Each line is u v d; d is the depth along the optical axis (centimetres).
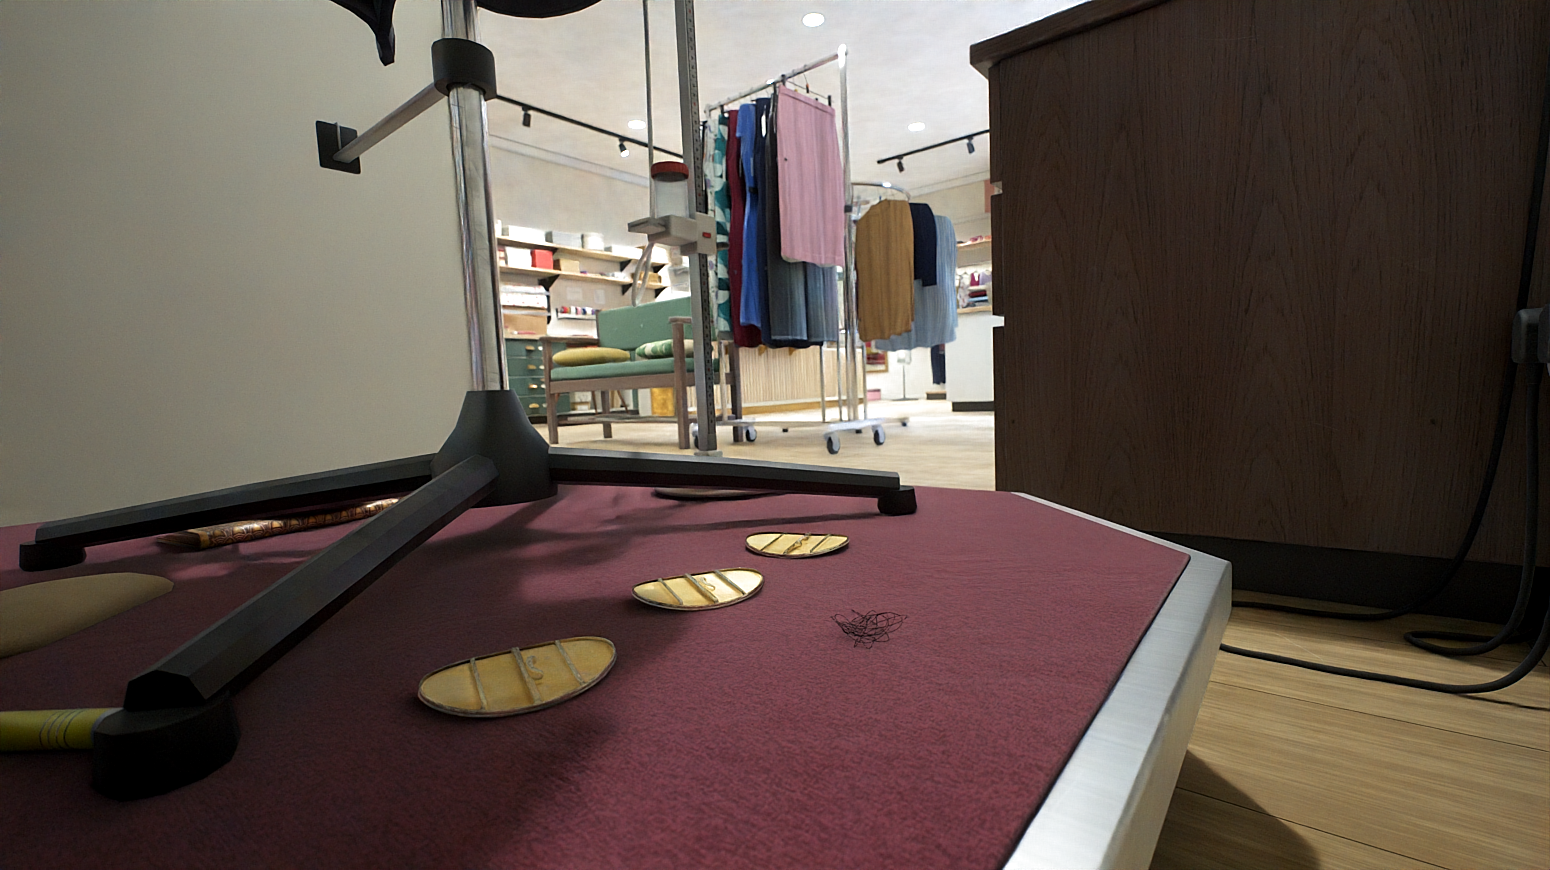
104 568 52.7
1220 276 79.0
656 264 824.3
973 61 93.6
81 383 98.9
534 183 708.5
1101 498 89.8
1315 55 71.8
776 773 20.8
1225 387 79.8
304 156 120.2
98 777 20.9
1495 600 68.5
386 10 65.8
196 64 108.3
